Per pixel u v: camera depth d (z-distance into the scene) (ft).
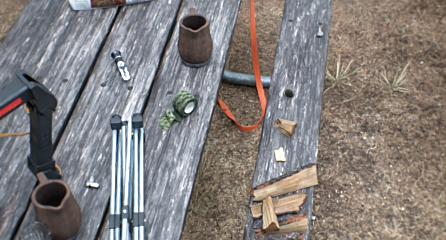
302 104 8.938
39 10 10.446
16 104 5.644
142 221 6.137
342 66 11.265
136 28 8.464
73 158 6.949
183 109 7.233
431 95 11.117
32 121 6.013
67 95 7.614
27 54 9.704
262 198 7.774
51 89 7.686
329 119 10.745
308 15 10.305
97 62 8.009
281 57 9.617
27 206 6.591
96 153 6.993
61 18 8.611
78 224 6.136
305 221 7.422
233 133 10.545
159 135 7.169
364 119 10.739
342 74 11.388
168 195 6.602
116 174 6.797
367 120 10.723
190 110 7.354
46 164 6.295
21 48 9.798
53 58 8.068
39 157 6.204
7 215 6.448
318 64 9.504
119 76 7.834
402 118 10.749
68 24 8.534
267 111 8.854
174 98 7.272
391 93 11.049
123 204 6.124
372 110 10.881
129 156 6.529
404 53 11.875
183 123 7.292
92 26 8.500
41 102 5.750
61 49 8.186
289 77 9.317
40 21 10.250
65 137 7.158
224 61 8.014
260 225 7.578
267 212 7.355
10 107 5.617
